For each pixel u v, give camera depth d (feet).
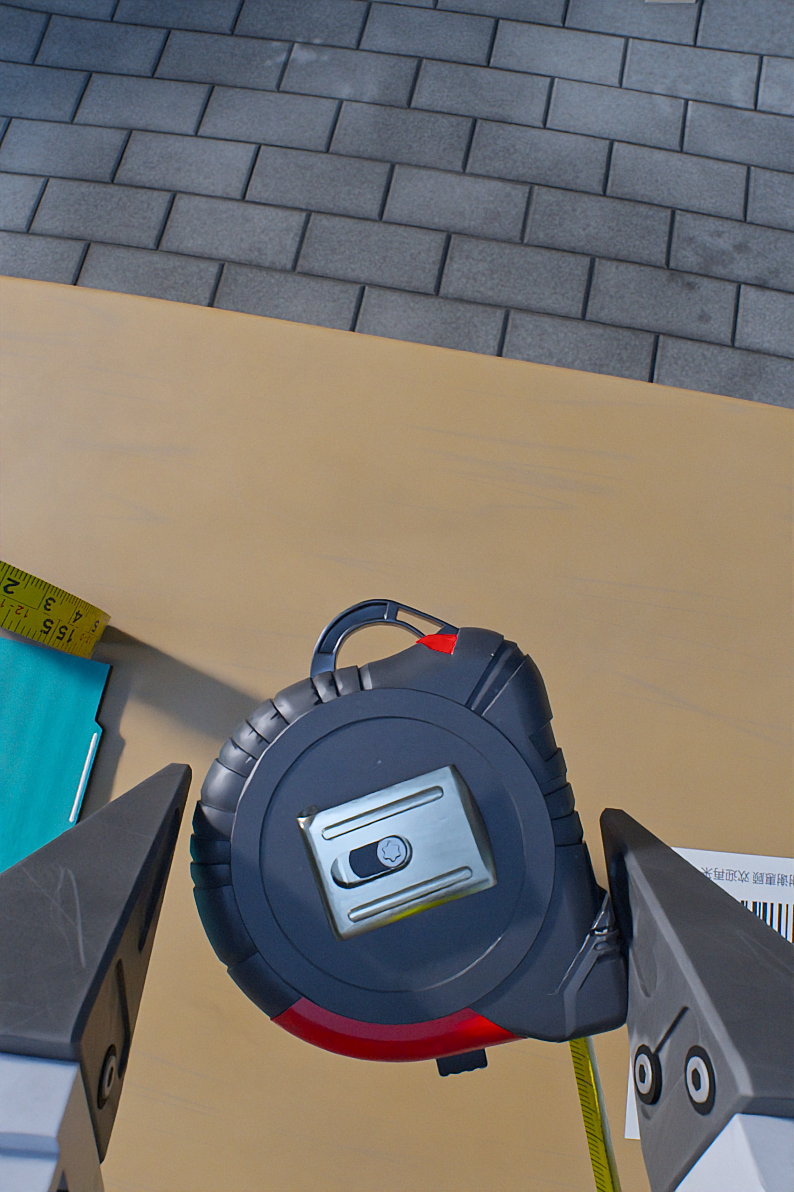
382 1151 0.633
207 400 0.781
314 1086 0.645
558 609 0.723
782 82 3.693
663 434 0.756
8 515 0.763
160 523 0.756
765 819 0.677
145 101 3.805
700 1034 0.327
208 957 0.670
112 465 0.770
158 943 0.674
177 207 3.657
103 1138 0.328
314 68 3.807
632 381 0.771
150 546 0.751
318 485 0.758
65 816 0.690
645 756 0.692
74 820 0.690
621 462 0.751
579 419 0.762
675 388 0.769
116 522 0.758
